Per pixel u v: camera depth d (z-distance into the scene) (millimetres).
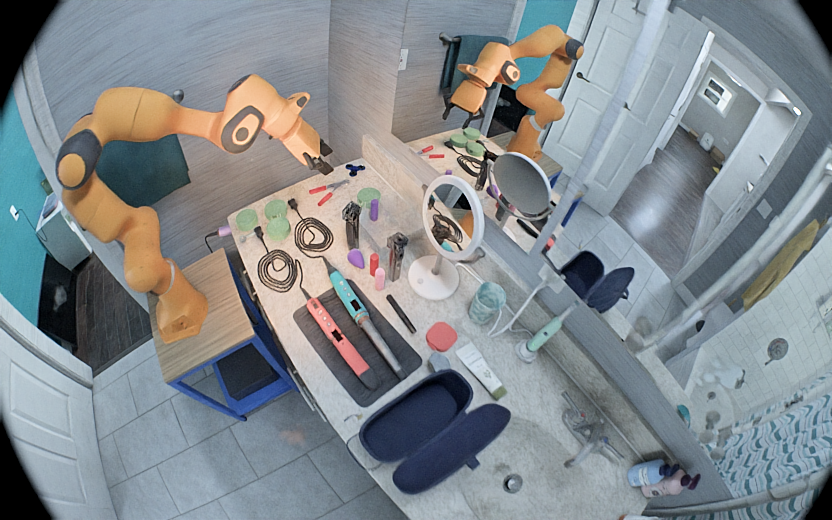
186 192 1006
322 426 1327
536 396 717
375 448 594
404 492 412
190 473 980
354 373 690
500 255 822
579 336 708
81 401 810
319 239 895
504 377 739
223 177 1106
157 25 455
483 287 786
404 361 727
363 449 593
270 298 762
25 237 678
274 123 605
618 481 580
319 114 1229
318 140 756
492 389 691
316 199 985
